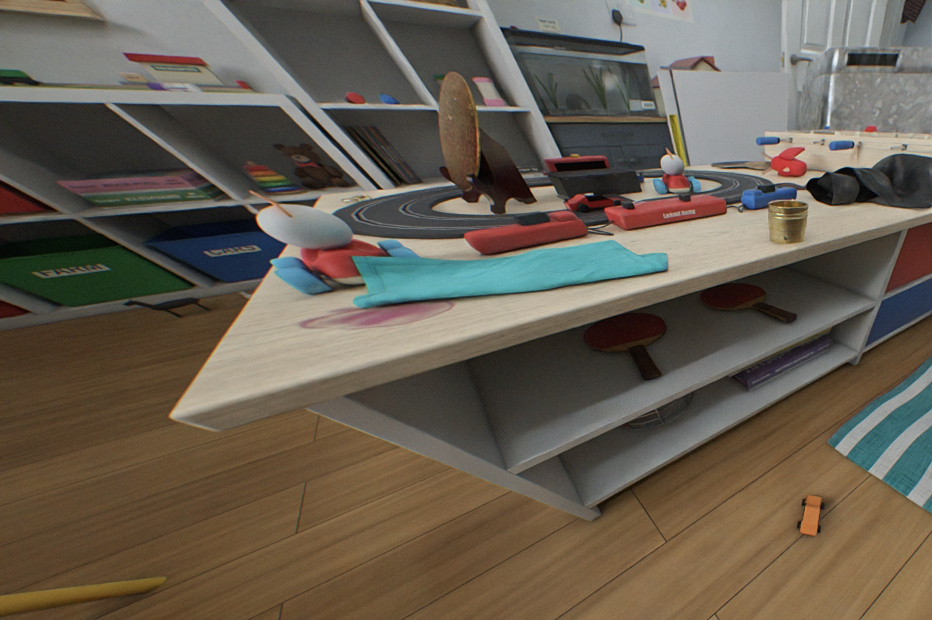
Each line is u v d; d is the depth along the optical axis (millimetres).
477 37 1435
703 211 509
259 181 1241
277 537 556
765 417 786
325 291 293
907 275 761
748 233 452
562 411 456
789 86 1883
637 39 1838
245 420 192
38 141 1090
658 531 568
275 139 1353
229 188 1169
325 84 1343
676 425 680
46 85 980
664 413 707
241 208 1408
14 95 876
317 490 626
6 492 618
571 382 506
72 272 1091
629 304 304
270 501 607
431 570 517
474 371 526
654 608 479
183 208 1131
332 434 735
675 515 591
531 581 506
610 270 314
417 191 647
